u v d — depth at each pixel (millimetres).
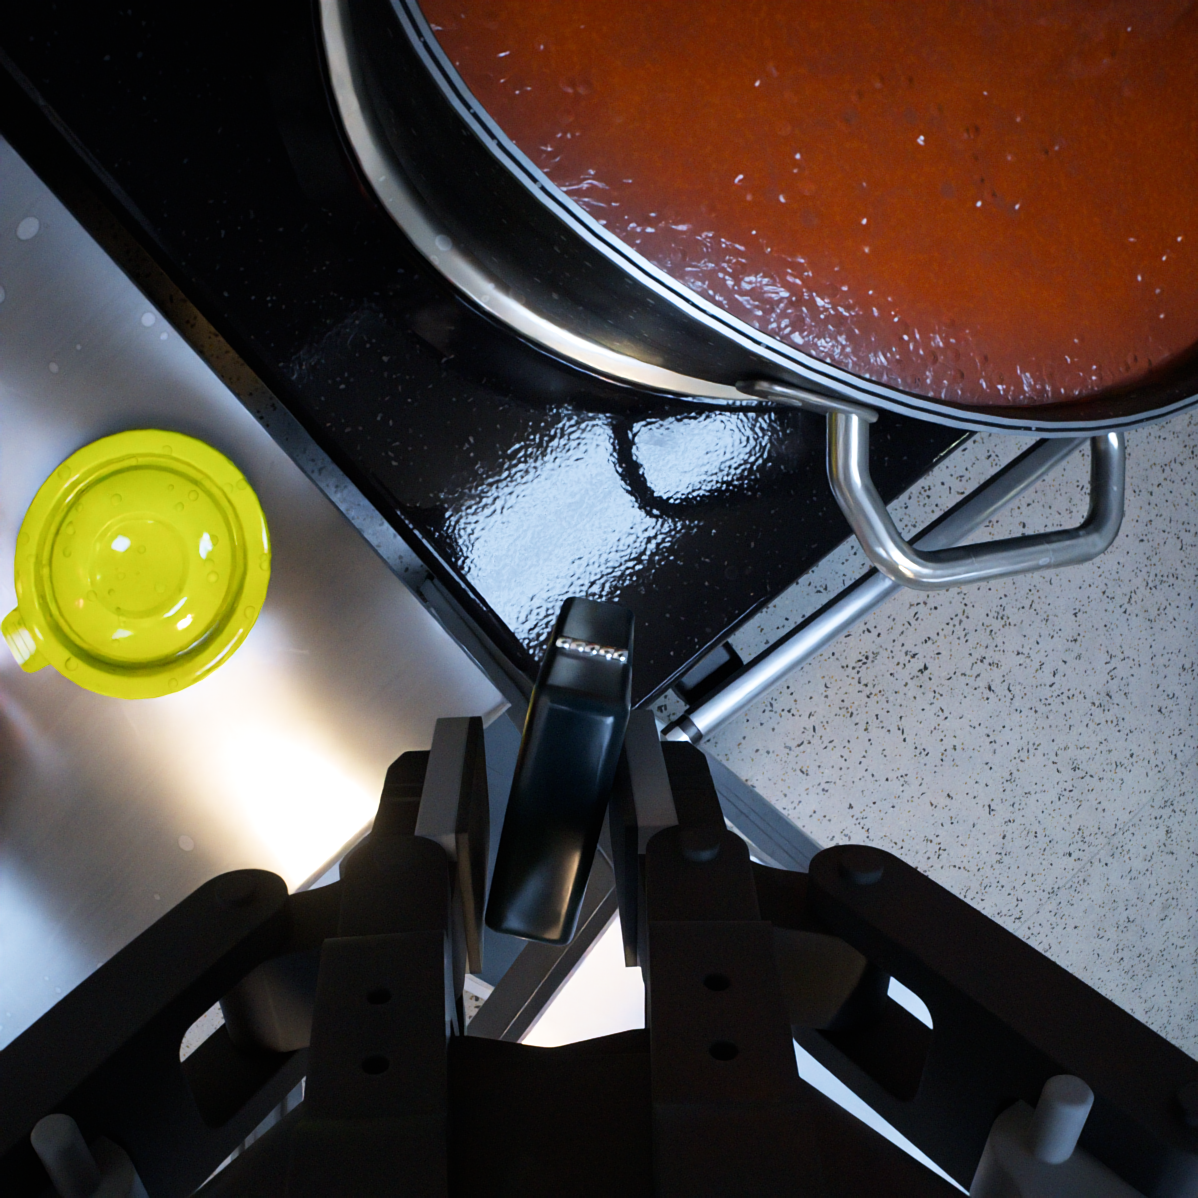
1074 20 171
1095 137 181
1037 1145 90
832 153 171
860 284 184
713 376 239
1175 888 1697
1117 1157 87
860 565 1301
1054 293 194
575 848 136
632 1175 83
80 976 298
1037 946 1642
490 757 1005
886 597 396
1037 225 187
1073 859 1594
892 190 177
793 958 119
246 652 277
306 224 243
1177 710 1546
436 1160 73
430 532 289
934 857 1510
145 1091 97
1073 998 98
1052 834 1561
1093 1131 89
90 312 227
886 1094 116
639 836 129
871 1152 84
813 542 321
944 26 165
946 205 181
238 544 264
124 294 228
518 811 134
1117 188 187
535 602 305
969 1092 103
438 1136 75
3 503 240
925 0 162
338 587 278
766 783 1385
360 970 96
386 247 252
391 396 270
